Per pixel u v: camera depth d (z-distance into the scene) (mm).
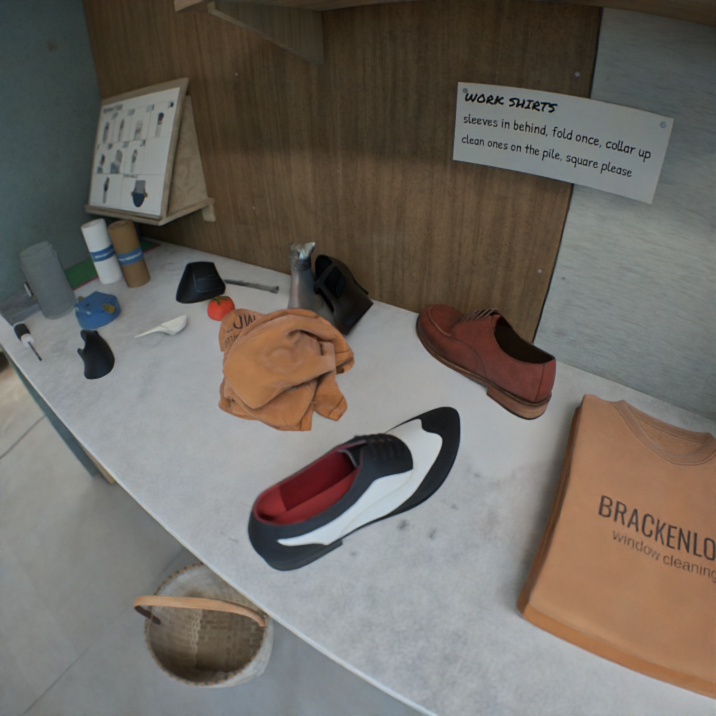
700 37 282
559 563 330
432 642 332
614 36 339
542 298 613
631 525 355
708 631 256
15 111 734
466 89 481
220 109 733
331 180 704
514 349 590
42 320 810
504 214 569
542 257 574
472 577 381
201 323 761
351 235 757
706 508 354
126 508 1292
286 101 646
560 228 531
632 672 281
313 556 389
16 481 1344
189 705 814
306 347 548
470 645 327
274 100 657
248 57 623
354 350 682
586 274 547
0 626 888
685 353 511
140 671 869
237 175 823
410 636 338
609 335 577
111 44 768
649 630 274
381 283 786
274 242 885
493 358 557
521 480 472
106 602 1017
